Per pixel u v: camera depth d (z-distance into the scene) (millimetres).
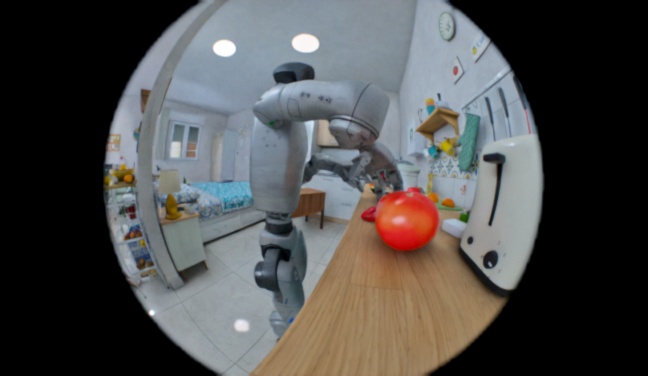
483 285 51
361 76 2023
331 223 2365
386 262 155
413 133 1189
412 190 511
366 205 465
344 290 110
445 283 89
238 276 855
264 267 290
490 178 91
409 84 1457
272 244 359
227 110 3589
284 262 325
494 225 71
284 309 284
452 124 538
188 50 670
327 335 58
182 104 2226
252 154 292
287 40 1188
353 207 2253
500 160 62
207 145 3565
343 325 68
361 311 81
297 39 1140
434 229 147
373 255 174
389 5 433
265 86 2488
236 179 4020
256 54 1392
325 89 128
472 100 307
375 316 74
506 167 59
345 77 2136
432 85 775
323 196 2014
